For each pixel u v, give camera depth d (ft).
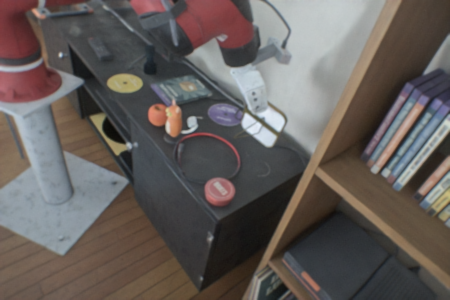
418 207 1.724
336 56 2.669
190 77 3.744
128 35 4.420
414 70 1.906
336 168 1.847
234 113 3.440
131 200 4.398
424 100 1.520
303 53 2.923
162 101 3.379
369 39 1.342
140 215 4.244
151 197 3.493
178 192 2.827
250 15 2.018
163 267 3.763
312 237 2.586
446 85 1.657
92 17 4.663
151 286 3.573
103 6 4.949
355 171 1.858
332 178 1.776
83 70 4.502
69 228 3.871
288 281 2.472
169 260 3.843
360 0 2.354
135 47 4.188
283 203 3.245
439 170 1.611
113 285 3.502
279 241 2.402
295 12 2.838
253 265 3.992
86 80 4.581
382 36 1.296
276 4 2.972
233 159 2.901
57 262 3.576
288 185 2.985
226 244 2.891
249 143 3.113
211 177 2.687
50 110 3.294
